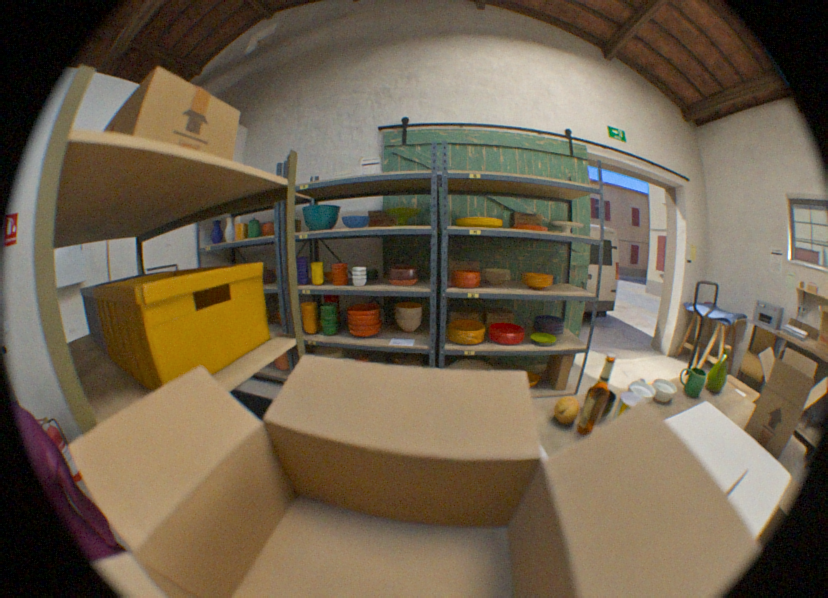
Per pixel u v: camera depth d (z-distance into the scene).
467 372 0.369
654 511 0.084
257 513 0.218
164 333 0.265
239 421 0.259
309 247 2.405
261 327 0.565
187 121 0.244
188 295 0.326
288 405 0.314
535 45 1.600
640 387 0.572
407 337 1.908
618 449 0.171
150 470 0.105
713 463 0.179
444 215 1.517
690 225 1.807
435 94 1.926
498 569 0.198
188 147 0.274
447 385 0.350
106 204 0.200
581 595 0.058
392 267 1.773
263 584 0.126
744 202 0.938
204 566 0.080
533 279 1.622
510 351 1.669
